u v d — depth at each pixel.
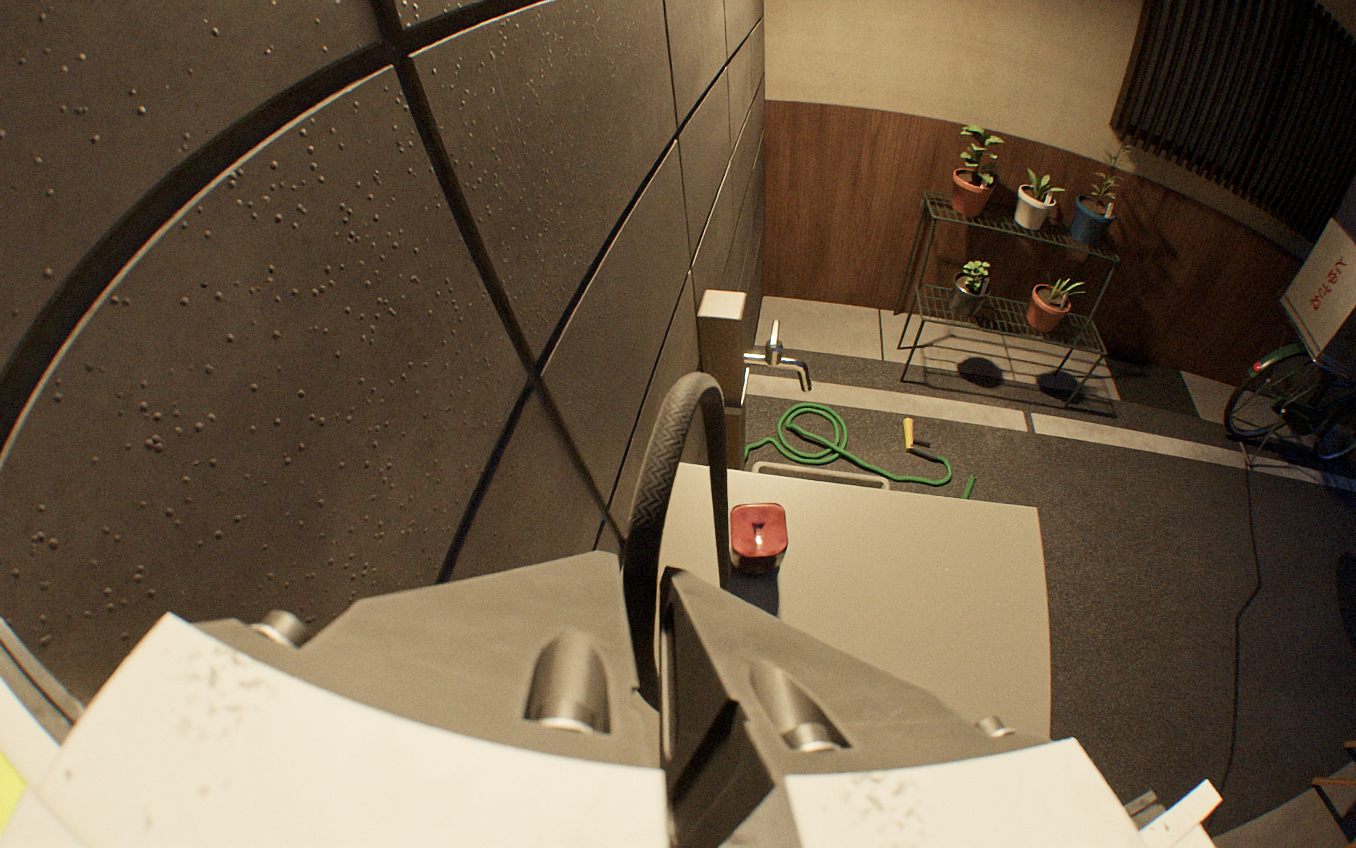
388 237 0.153
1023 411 1.651
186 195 0.073
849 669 0.061
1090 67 0.921
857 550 0.490
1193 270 1.285
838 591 0.467
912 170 1.461
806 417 1.717
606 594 0.070
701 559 0.501
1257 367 1.094
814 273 1.954
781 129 1.462
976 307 1.445
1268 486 1.257
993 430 1.615
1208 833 0.599
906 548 0.485
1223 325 1.392
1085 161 1.183
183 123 0.062
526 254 0.254
